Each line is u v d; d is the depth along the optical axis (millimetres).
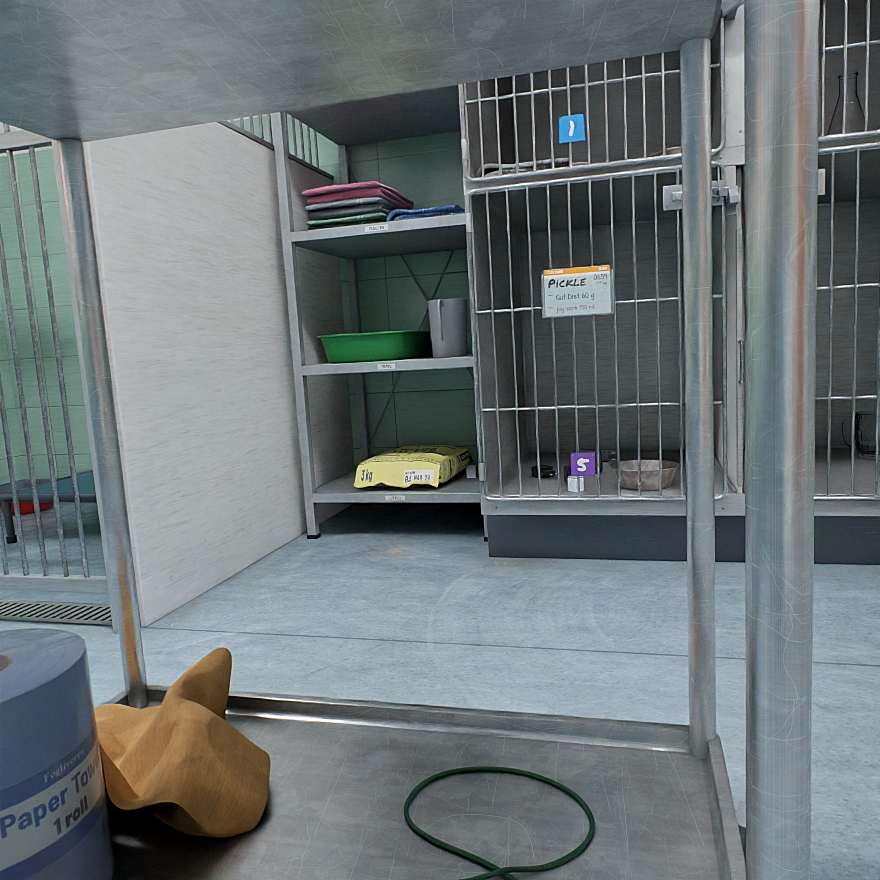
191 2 501
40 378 1487
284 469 2149
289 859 596
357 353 2146
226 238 1872
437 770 709
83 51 569
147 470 1554
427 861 584
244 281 1953
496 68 654
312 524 2183
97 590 1517
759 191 264
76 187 789
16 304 2954
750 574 288
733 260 1667
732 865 533
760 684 289
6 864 495
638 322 2324
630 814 627
